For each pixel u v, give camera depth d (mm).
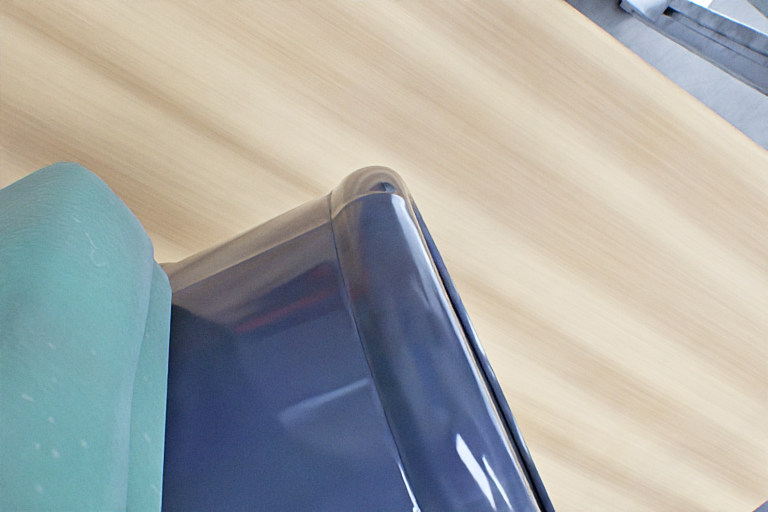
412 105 146
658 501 212
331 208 54
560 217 161
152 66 140
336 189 58
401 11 137
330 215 53
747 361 185
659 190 158
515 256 166
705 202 160
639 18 849
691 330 179
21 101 143
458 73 143
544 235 163
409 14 137
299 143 150
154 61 140
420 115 147
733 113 994
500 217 160
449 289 86
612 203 160
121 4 134
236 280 51
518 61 142
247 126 147
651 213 161
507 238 163
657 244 166
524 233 163
